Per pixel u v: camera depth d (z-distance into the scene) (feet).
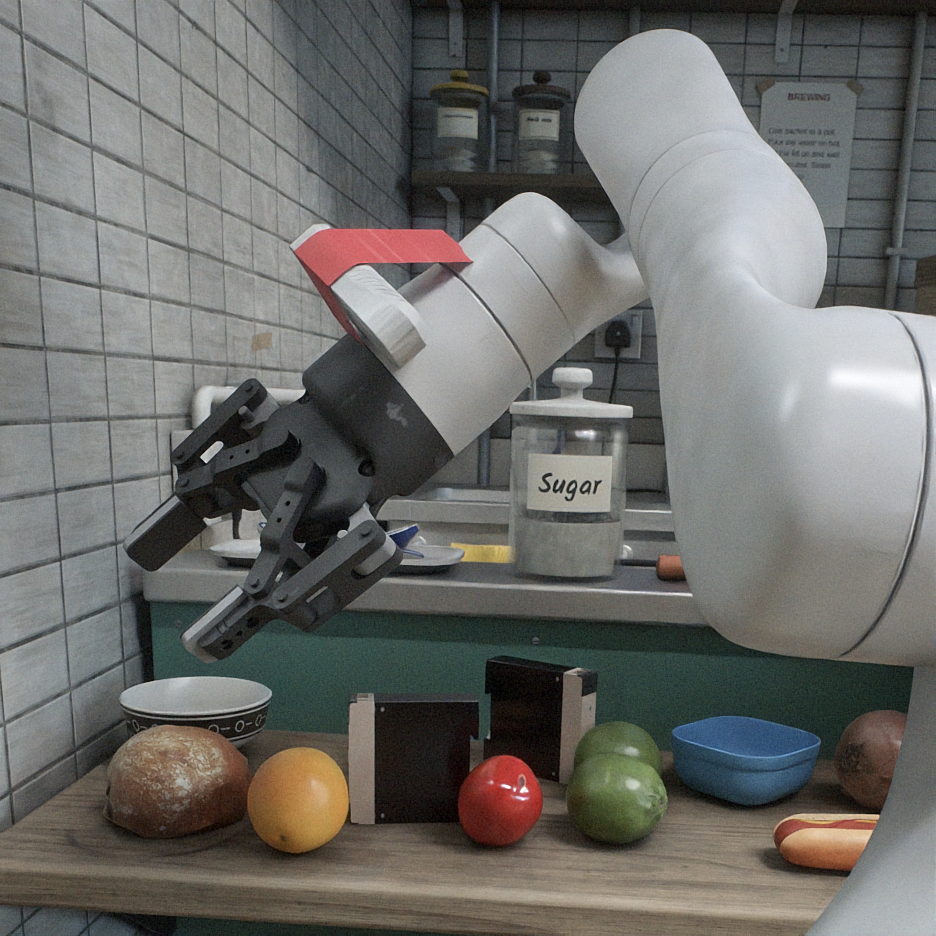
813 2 6.572
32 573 2.724
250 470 1.835
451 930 2.332
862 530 0.888
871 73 6.815
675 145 1.515
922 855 1.017
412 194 7.163
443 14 6.889
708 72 1.614
